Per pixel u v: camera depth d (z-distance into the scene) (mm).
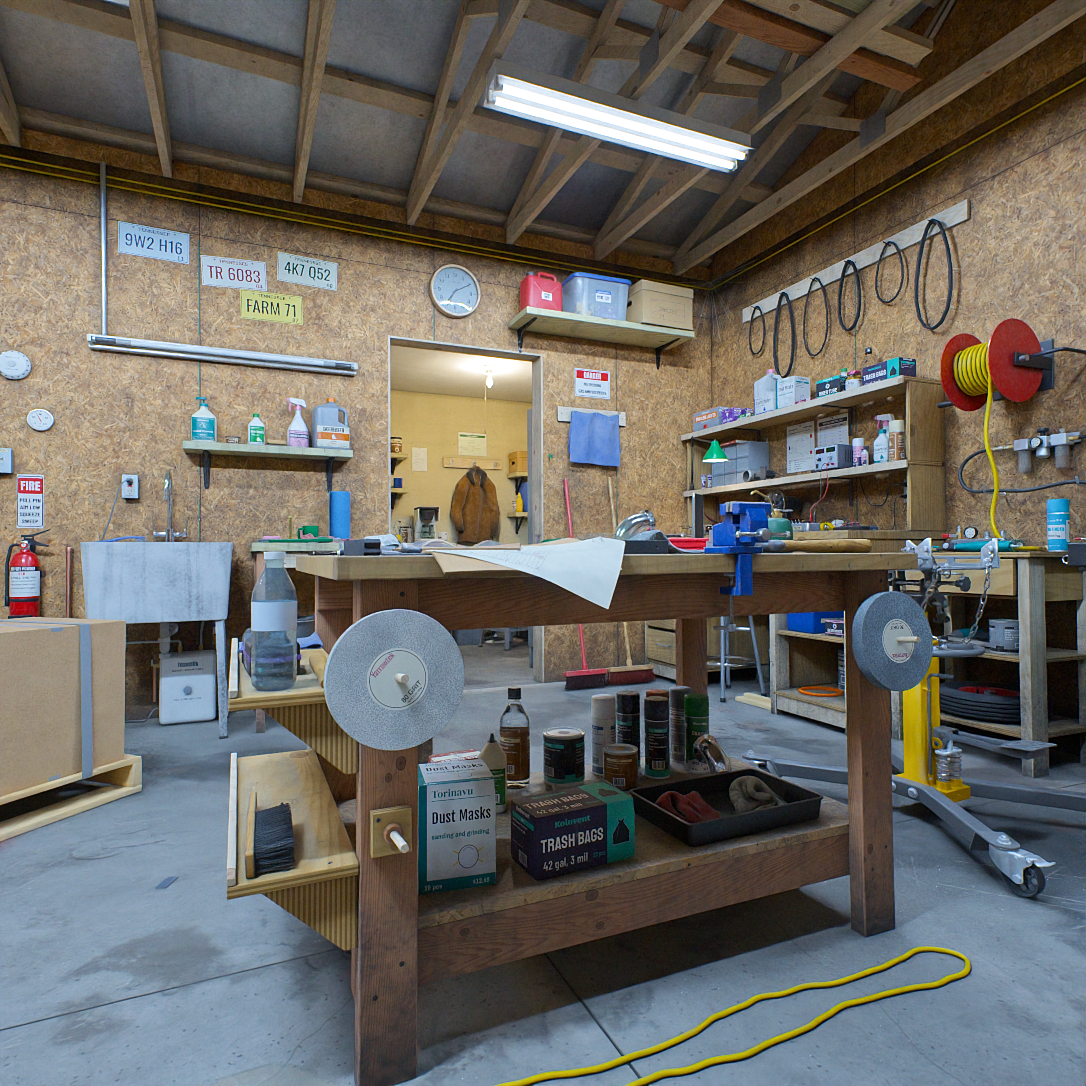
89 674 2225
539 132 3672
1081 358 2738
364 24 3088
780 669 3443
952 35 3242
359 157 3724
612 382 4519
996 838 1694
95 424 3359
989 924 1509
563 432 4369
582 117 2917
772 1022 1194
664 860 1314
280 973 1339
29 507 3248
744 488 4129
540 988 1285
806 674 3560
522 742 1711
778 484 4040
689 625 2050
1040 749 1913
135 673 3408
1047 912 1561
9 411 3226
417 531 6190
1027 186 2929
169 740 3026
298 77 3234
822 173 3535
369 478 3877
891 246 3499
